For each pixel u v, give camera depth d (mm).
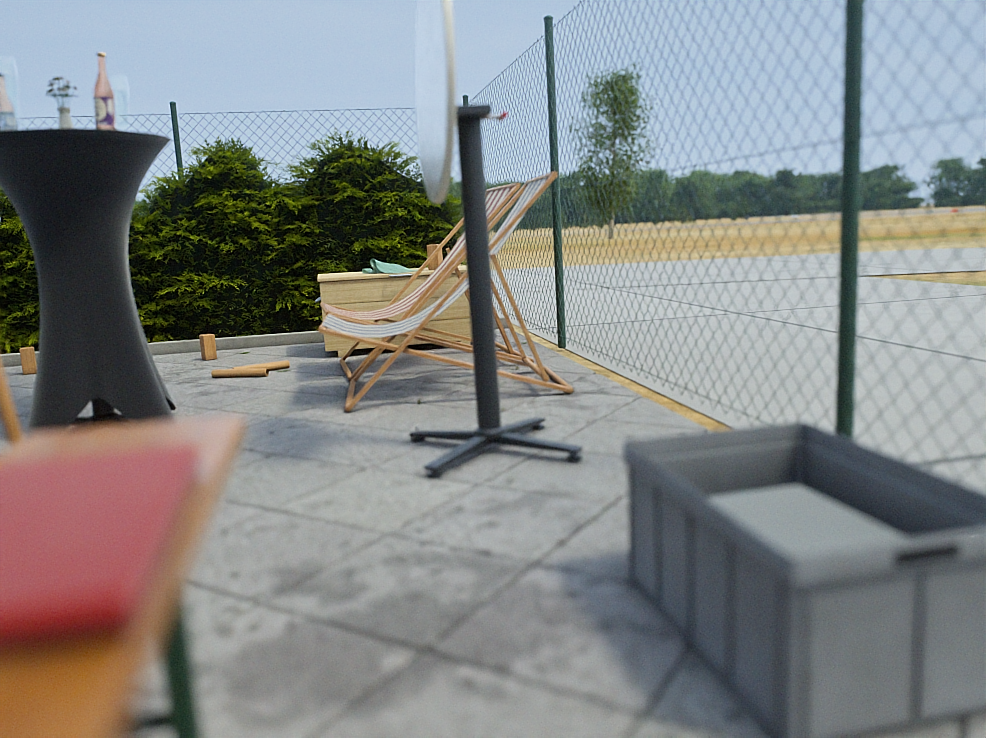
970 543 1076
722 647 1246
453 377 3898
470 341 5079
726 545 1205
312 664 1361
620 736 1130
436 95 2258
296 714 1220
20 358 5029
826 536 1316
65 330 2870
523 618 1484
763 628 1116
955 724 1116
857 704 1088
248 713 1229
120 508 640
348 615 1529
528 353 4500
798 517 1404
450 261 3940
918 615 1085
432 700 1240
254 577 1721
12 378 4545
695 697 1214
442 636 1446
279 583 1685
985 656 1119
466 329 4829
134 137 2791
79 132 2647
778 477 1676
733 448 1650
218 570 1767
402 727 1176
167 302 5440
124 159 2826
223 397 3693
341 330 3353
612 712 1187
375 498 2192
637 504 1558
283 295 5740
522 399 3338
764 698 1129
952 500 1278
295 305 5793
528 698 1233
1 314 5285
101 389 2936
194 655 1409
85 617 478
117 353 2929
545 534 1878
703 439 1633
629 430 2762
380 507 2119
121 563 530
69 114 2928
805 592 1042
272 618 1532
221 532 1996
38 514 636
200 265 5542
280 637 1458
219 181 5518
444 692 1260
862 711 1091
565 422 2914
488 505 2092
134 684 471
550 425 2882
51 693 434
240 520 2073
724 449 1647
